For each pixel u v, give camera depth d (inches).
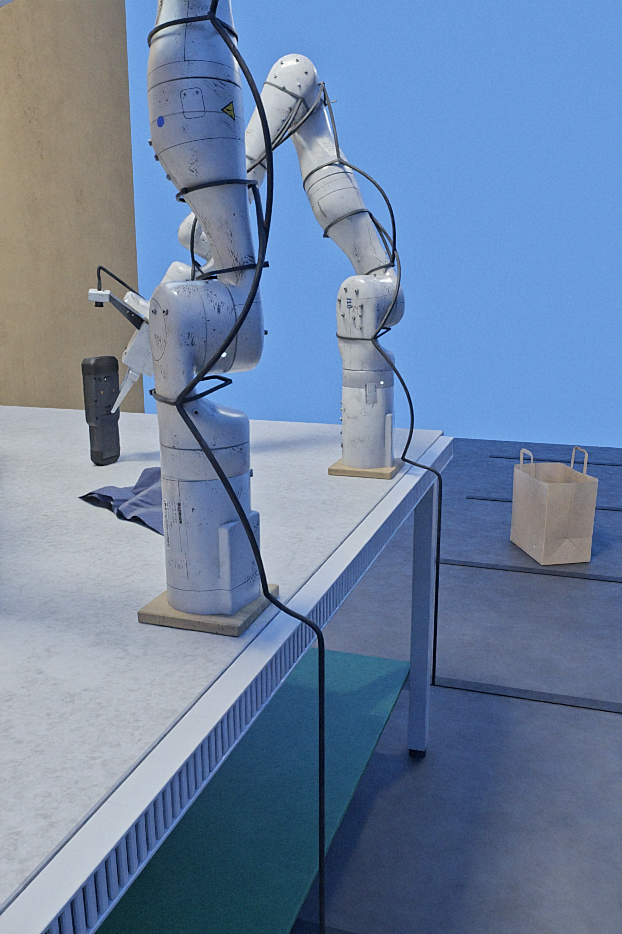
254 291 29.40
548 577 124.04
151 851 22.45
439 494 56.98
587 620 108.73
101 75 115.37
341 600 39.43
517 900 60.21
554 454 206.02
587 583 121.54
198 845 52.92
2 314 99.80
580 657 98.37
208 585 32.37
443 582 122.37
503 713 86.08
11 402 102.60
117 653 30.52
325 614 37.01
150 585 37.12
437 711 86.60
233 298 30.68
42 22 102.40
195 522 31.77
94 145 115.15
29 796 22.13
